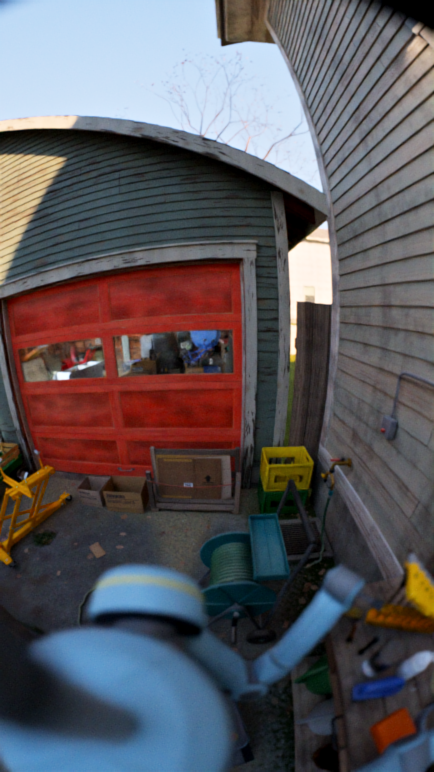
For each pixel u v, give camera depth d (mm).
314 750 261
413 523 773
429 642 292
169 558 1723
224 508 2161
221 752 94
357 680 301
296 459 2182
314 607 398
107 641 228
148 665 196
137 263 1880
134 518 2157
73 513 2196
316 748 267
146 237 1822
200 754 89
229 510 2146
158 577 361
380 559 945
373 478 1192
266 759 329
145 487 2316
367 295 1174
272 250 1748
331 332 1720
